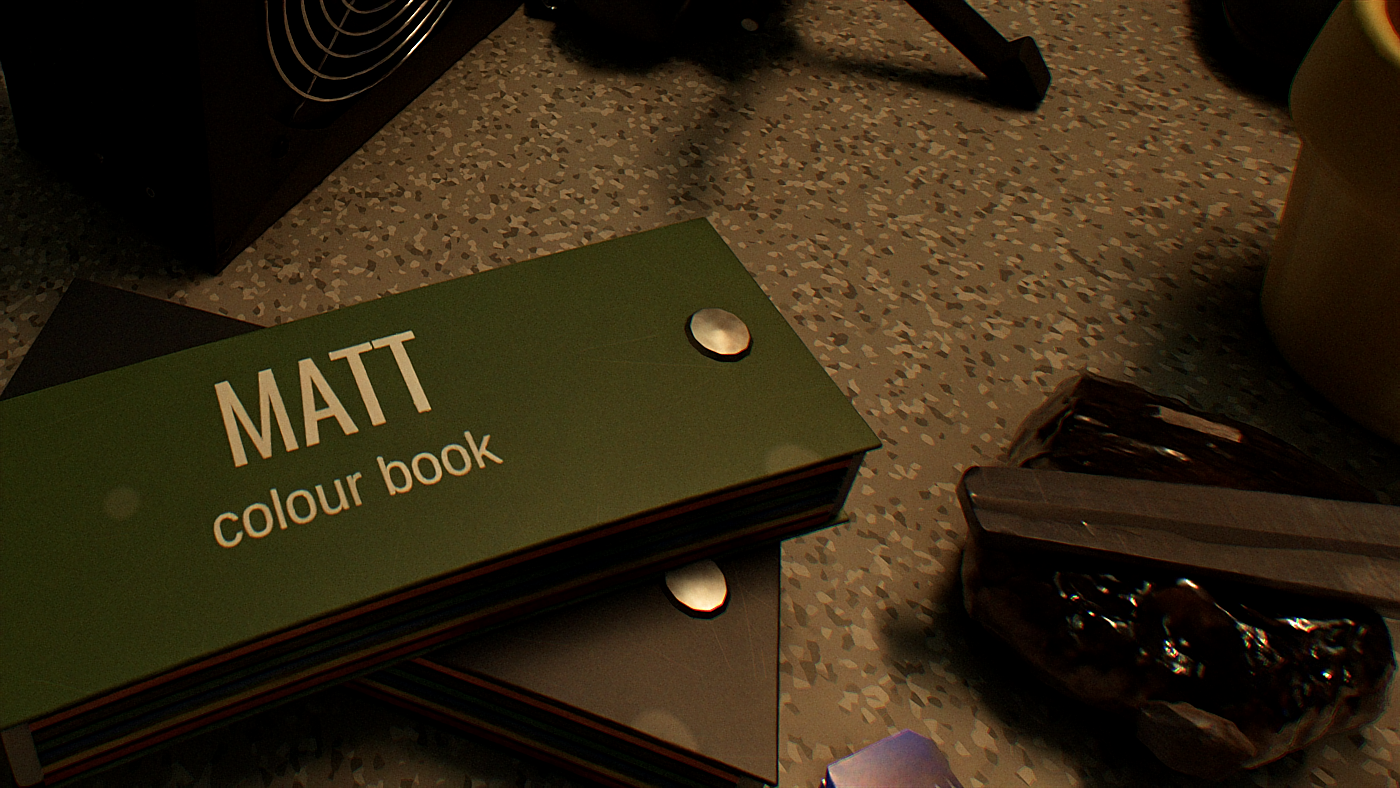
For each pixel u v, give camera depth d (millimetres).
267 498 242
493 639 250
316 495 243
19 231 370
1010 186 382
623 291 280
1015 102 409
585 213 373
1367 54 285
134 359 301
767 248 363
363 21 381
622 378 263
